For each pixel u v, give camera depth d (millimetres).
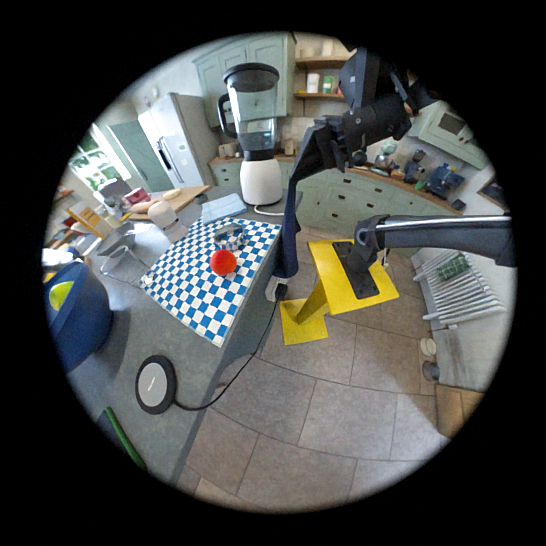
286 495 299
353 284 262
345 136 103
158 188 1891
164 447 76
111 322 167
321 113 894
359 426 540
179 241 316
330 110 841
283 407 666
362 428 528
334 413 619
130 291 220
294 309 1092
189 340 172
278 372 814
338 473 365
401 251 1455
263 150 270
